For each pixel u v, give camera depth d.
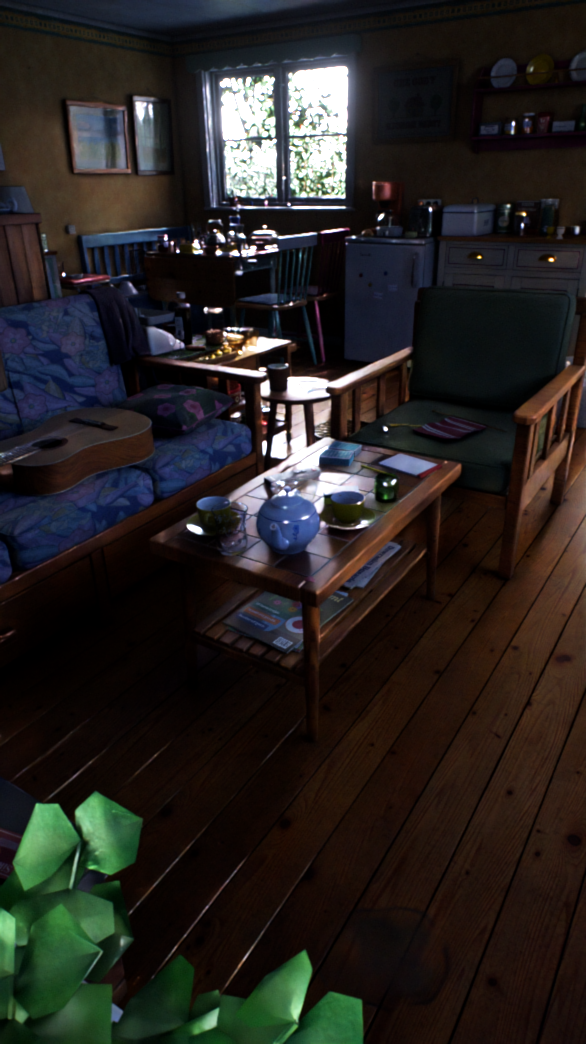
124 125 5.082
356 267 4.581
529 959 1.180
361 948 1.199
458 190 4.610
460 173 4.564
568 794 1.490
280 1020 0.125
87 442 2.009
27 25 4.338
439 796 1.490
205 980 1.157
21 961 0.138
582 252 3.969
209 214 5.720
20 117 4.431
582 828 1.412
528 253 4.121
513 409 2.579
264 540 1.519
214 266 4.689
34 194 4.631
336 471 1.965
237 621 1.745
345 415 2.408
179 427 2.248
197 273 4.787
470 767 1.561
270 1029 0.137
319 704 1.755
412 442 2.314
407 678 1.841
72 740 1.656
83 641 2.013
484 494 2.209
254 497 1.817
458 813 1.449
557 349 2.458
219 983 1.152
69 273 5.001
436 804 1.471
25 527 1.757
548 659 1.918
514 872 1.338
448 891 1.293
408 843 1.386
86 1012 0.132
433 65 4.372
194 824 1.435
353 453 2.038
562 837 1.394
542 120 4.119
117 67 4.960
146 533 2.139
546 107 4.168
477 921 1.240
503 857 1.355
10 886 0.161
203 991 1.141
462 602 2.165
